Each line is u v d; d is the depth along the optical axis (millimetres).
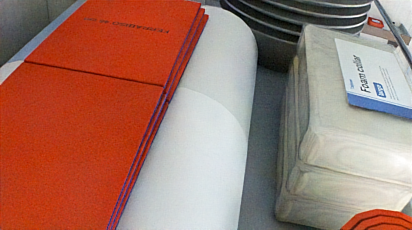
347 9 441
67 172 176
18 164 174
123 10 322
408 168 262
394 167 263
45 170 175
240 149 269
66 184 171
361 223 206
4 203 156
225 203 222
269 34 448
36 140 189
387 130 264
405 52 448
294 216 323
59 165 179
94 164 183
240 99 303
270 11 430
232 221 225
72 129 200
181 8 340
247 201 345
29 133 192
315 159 273
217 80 291
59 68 242
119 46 273
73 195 167
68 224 154
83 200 165
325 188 290
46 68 240
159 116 235
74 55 256
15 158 177
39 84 226
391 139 257
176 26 310
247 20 469
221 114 265
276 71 528
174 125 235
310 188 294
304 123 286
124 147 195
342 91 295
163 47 280
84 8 316
